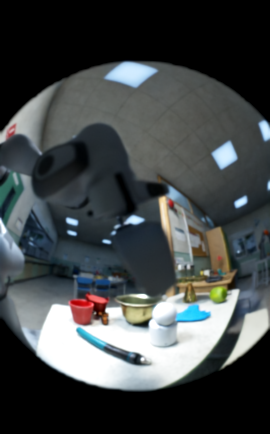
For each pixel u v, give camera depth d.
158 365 0.068
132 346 0.161
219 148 1.236
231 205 2.787
